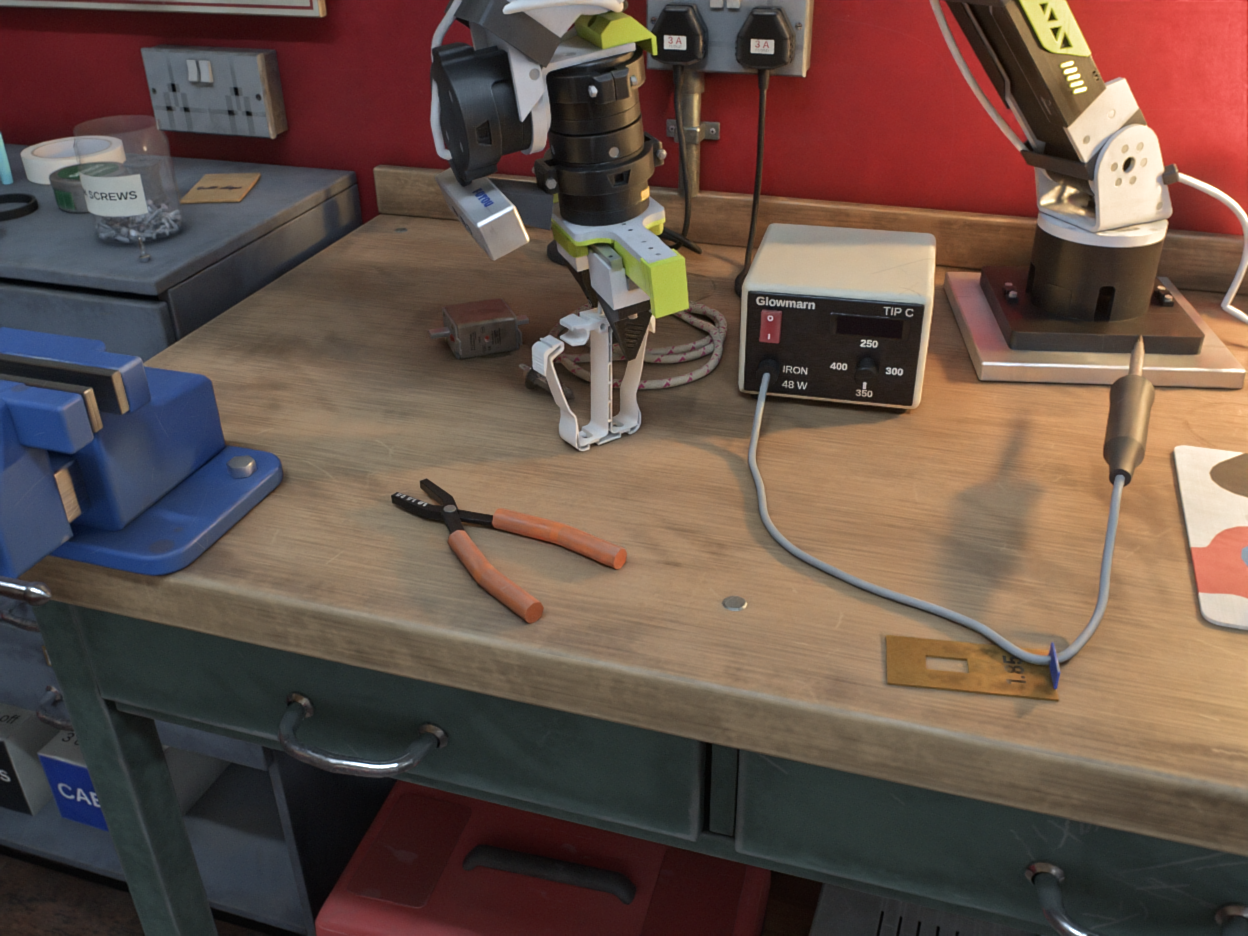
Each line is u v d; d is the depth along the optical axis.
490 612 0.628
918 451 0.774
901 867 0.655
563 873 1.068
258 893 1.451
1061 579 0.646
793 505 0.717
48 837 1.534
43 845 1.522
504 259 1.107
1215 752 0.528
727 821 0.702
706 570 0.659
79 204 1.118
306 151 1.247
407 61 1.160
